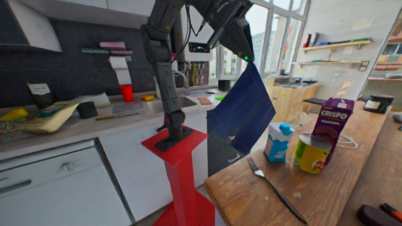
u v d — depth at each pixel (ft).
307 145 1.149
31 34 1.839
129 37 3.081
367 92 9.894
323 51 8.032
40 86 2.318
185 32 3.690
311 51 8.568
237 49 0.816
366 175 1.279
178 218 2.458
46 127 1.596
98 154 1.884
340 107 1.090
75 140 1.637
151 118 2.125
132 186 2.389
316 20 8.019
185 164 1.847
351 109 1.046
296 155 1.283
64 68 2.667
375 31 6.198
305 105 9.394
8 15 1.582
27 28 1.791
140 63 3.386
